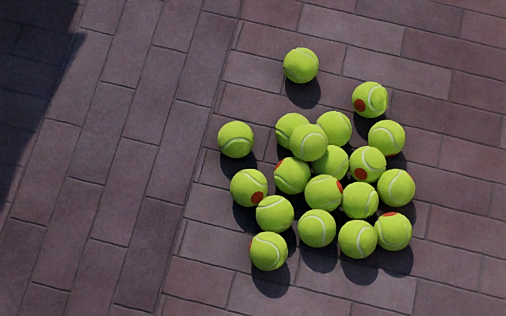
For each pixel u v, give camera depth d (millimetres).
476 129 1984
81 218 1871
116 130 1953
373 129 1916
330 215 1838
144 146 1940
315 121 1979
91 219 1871
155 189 1902
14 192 1891
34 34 2042
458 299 1831
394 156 1952
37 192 1891
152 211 1882
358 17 2088
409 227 1825
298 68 1960
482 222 1899
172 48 2037
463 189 1927
